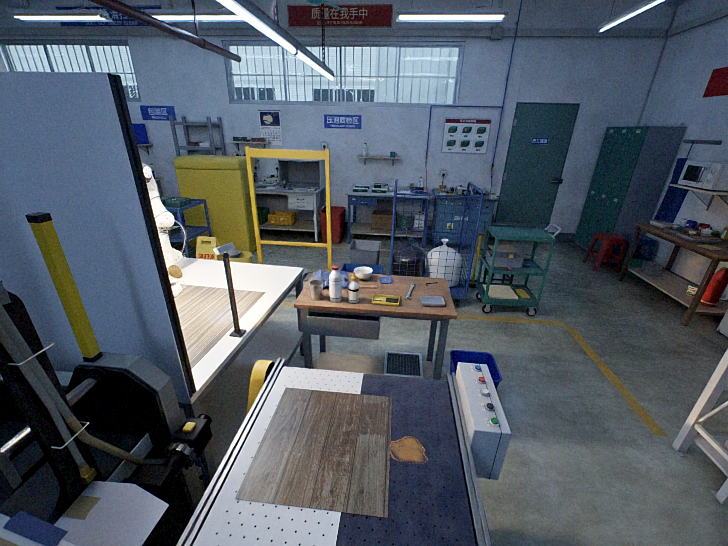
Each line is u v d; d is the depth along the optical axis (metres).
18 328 0.638
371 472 0.929
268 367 1.370
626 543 1.495
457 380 1.262
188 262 2.420
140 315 1.094
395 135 5.249
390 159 5.402
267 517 0.816
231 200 4.311
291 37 3.084
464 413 1.118
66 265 0.837
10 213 1.009
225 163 4.131
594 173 5.114
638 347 2.886
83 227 0.988
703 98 3.831
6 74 0.837
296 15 4.735
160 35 5.004
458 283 3.608
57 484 0.868
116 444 0.980
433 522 0.815
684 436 1.892
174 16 3.957
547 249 5.277
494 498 1.665
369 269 2.146
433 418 1.110
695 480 1.778
